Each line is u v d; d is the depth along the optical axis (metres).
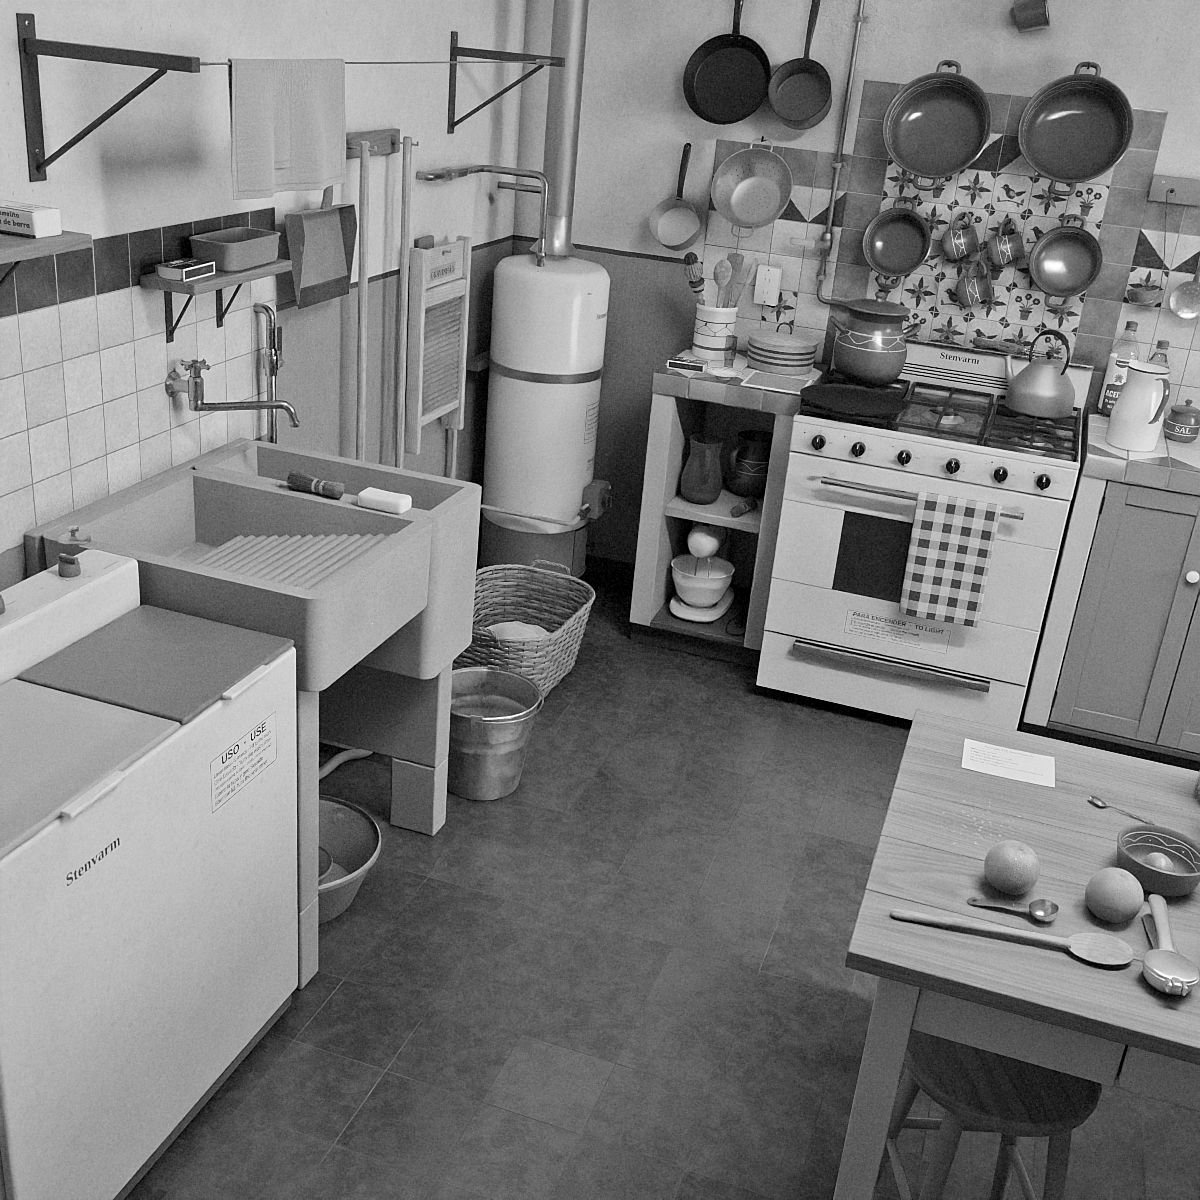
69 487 2.593
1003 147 3.864
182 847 2.120
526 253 4.439
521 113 4.281
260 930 2.431
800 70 3.952
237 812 2.264
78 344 2.534
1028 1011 1.709
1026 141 3.766
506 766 3.383
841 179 4.038
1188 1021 1.692
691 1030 2.707
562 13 3.838
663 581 4.338
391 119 3.501
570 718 3.853
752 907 3.102
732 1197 2.330
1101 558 3.662
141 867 2.021
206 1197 2.235
